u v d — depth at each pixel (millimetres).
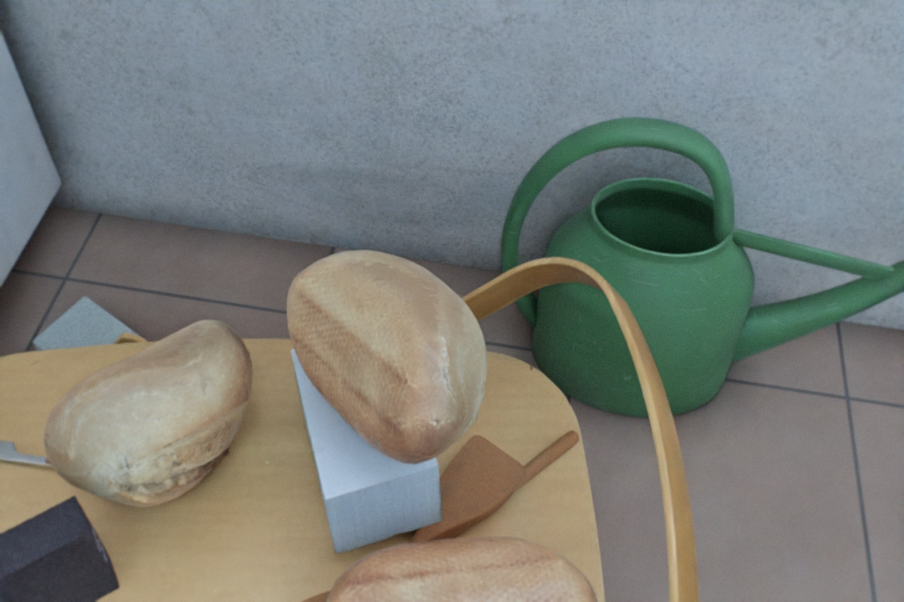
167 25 900
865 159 874
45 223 1109
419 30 855
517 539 514
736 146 889
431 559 498
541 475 614
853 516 889
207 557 576
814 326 894
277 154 1000
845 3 765
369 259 537
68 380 655
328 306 527
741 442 937
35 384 653
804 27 787
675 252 970
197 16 887
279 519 592
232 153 1010
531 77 872
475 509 579
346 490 529
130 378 522
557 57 851
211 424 545
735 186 924
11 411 639
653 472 915
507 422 639
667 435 499
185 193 1070
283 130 973
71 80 973
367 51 882
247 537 584
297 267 1072
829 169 889
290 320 551
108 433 510
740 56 818
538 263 623
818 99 836
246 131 983
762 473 916
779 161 893
